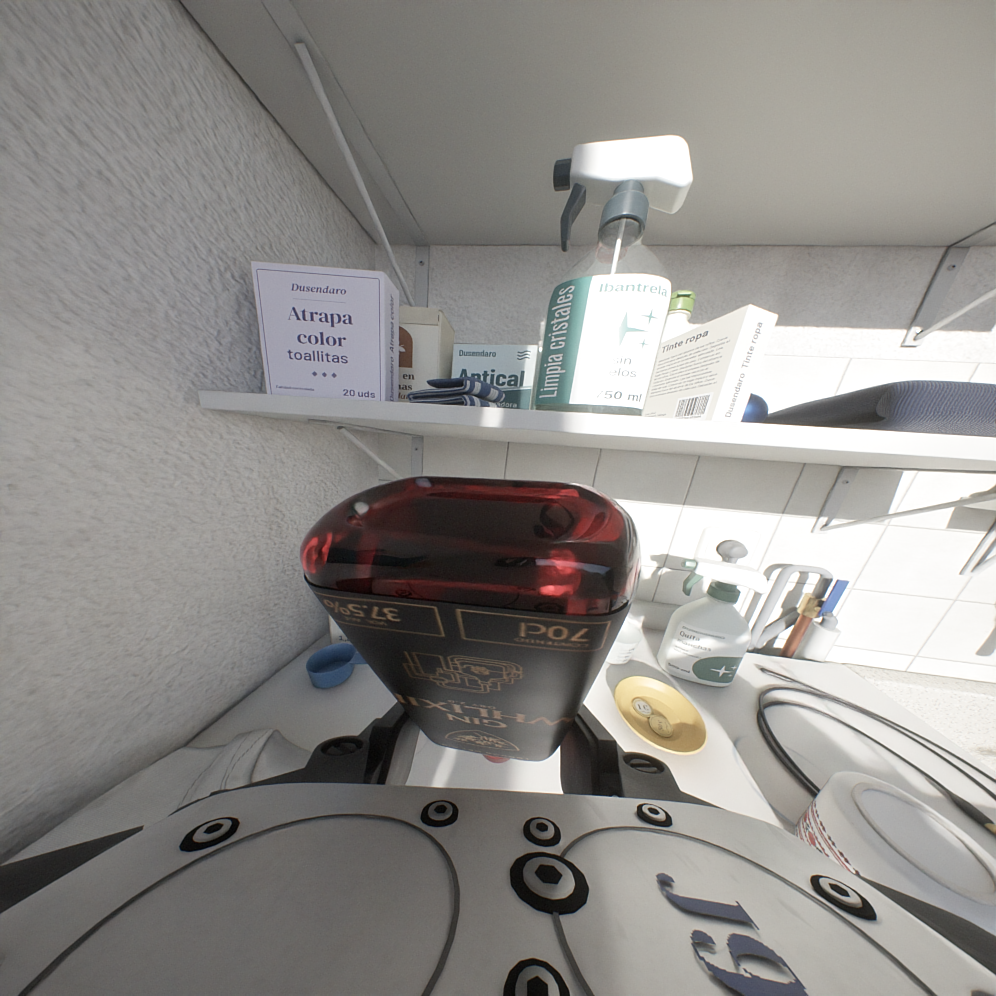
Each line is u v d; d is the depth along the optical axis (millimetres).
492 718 65
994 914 148
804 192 275
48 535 168
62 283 159
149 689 227
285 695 310
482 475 469
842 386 374
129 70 170
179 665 245
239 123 225
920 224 299
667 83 204
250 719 281
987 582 421
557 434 222
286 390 261
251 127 233
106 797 183
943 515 403
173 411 214
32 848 158
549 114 227
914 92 198
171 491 221
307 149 269
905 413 190
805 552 441
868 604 452
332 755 63
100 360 177
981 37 172
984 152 231
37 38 141
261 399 218
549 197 300
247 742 229
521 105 223
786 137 231
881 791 202
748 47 183
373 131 249
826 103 208
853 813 189
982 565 405
